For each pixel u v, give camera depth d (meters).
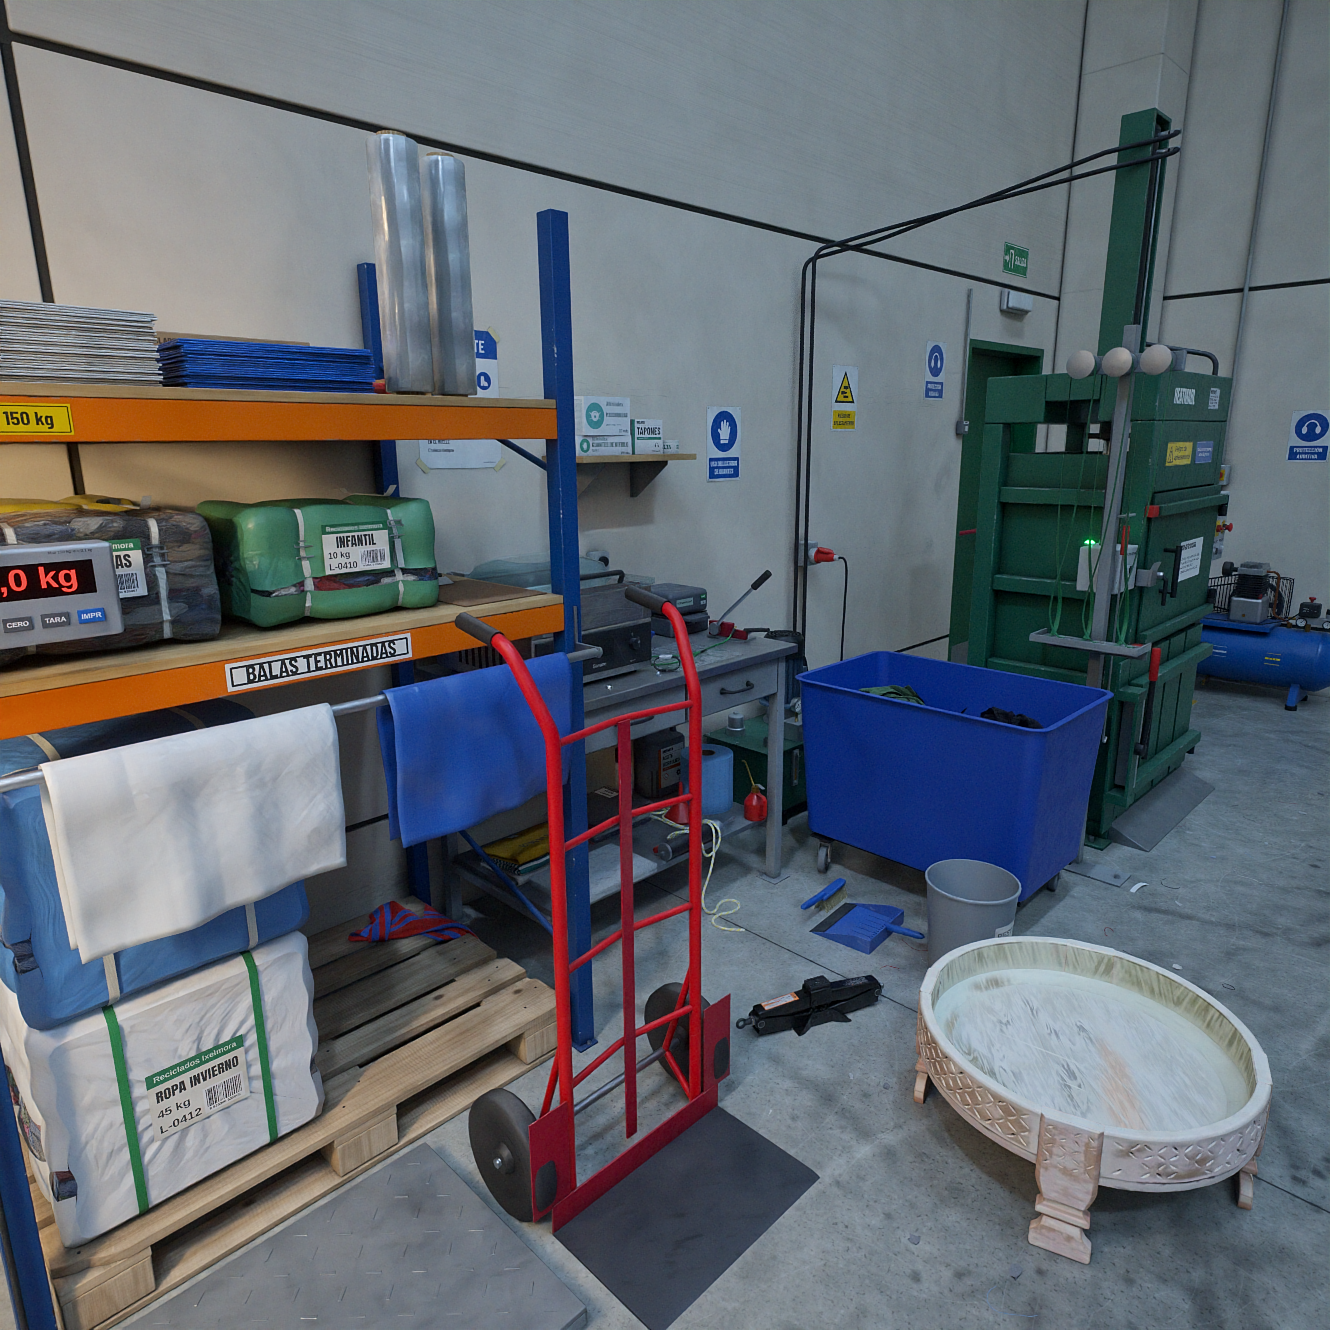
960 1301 1.685
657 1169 1.981
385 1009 2.345
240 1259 1.727
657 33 3.123
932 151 4.435
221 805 1.508
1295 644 5.187
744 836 3.639
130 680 1.477
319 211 2.415
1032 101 5.058
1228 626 5.395
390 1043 2.206
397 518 1.873
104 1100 1.613
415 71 2.541
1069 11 5.193
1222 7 5.278
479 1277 1.684
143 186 2.125
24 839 1.456
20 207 1.971
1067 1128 1.709
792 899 3.141
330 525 1.742
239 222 2.281
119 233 2.105
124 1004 1.628
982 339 5.092
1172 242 5.649
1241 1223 1.848
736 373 3.683
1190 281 5.617
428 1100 2.171
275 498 2.452
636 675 2.702
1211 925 2.960
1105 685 3.469
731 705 2.936
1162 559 3.464
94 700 1.445
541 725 1.622
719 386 3.624
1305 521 5.413
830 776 3.193
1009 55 4.803
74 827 1.356
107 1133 1.628
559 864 1.679
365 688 2.730
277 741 1.557
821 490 4.230
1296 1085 2.236
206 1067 1.732
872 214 4.169
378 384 2.100
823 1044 2.392
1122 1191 1.926
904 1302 1.683
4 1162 1.460
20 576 1.270
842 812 3.193
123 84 2.067
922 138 4.356
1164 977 2.176
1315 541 5.395
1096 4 5.287
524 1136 1.779
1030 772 2.661
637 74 3.089
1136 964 2.226
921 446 4.808
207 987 1.713
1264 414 5.465
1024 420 3.513
